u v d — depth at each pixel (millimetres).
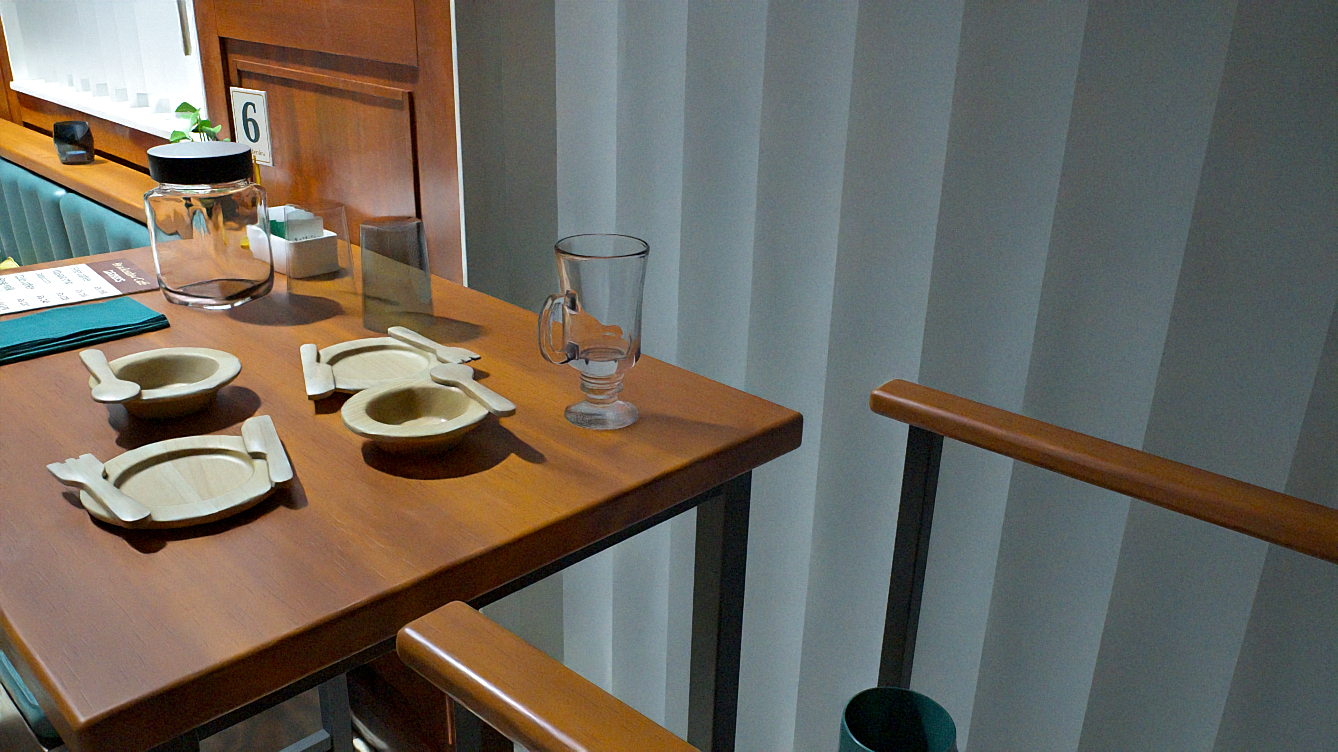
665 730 464
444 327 1081
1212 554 912
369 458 797
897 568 883
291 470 737
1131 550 945
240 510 704
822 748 1312
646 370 982
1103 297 920
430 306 1144
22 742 1765
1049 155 930
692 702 1007
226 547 674
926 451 834
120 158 2371
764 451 871
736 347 1257
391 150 1561
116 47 2313
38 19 2575
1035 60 914
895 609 896
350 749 1740
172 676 553
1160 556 937
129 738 537
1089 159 889
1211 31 815
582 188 1367
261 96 1278
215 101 1923
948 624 1134
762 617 1331
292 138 1770
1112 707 1003
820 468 1183
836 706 1281
